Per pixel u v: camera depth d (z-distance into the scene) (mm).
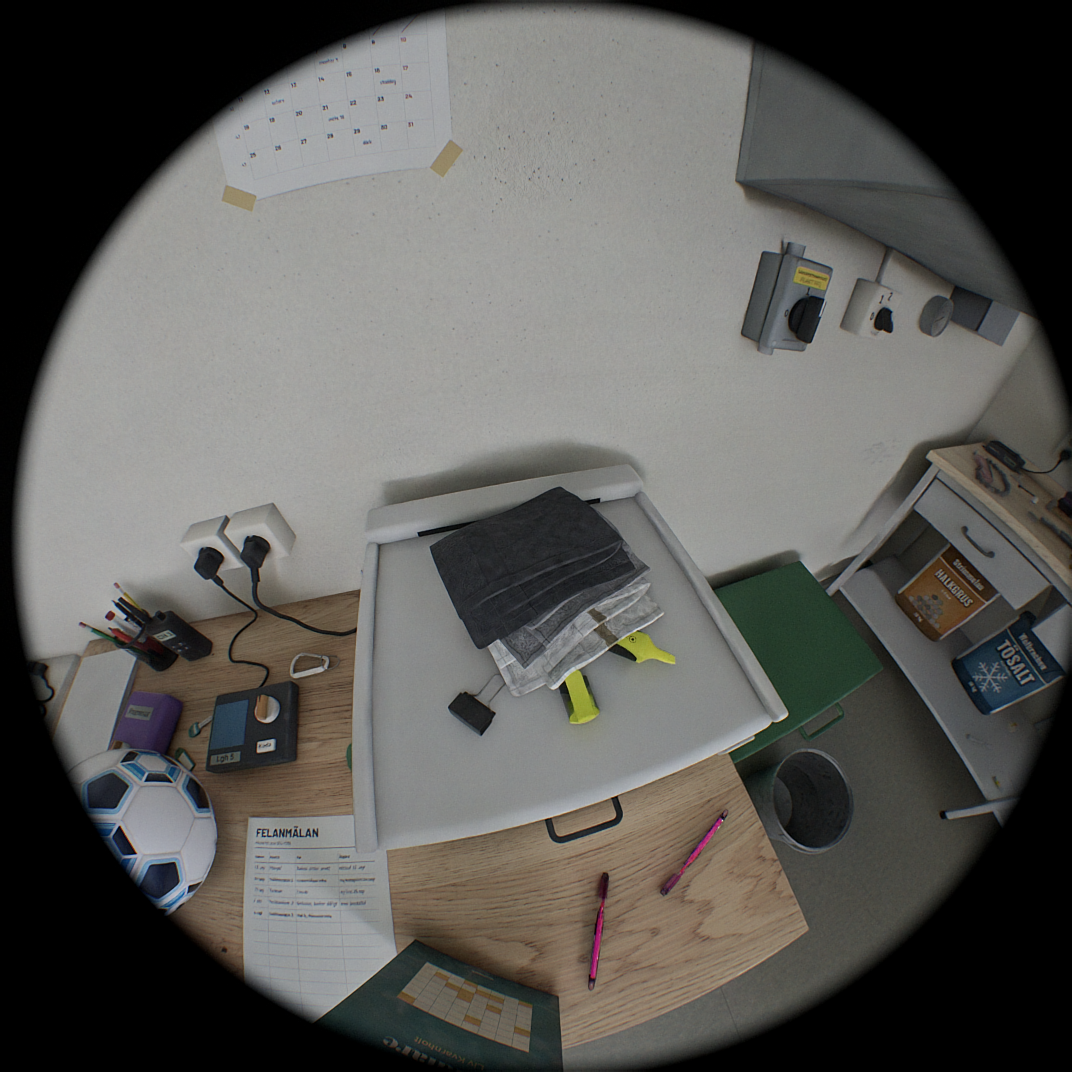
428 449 426
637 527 404
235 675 438
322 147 170
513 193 245
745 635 781
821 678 685
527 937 250
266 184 174
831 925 553
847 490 840
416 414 387
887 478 880
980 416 812
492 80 167
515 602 272
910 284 384
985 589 751
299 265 234
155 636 372
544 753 234
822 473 731
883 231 261
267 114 134
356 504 450
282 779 344
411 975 176
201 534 358
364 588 324
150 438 276
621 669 282
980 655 764
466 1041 117
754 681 260
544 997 198
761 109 187
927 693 834
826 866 680
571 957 234
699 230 301
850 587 1184
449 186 228
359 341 306
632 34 147
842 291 383
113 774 179
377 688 265
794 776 838
